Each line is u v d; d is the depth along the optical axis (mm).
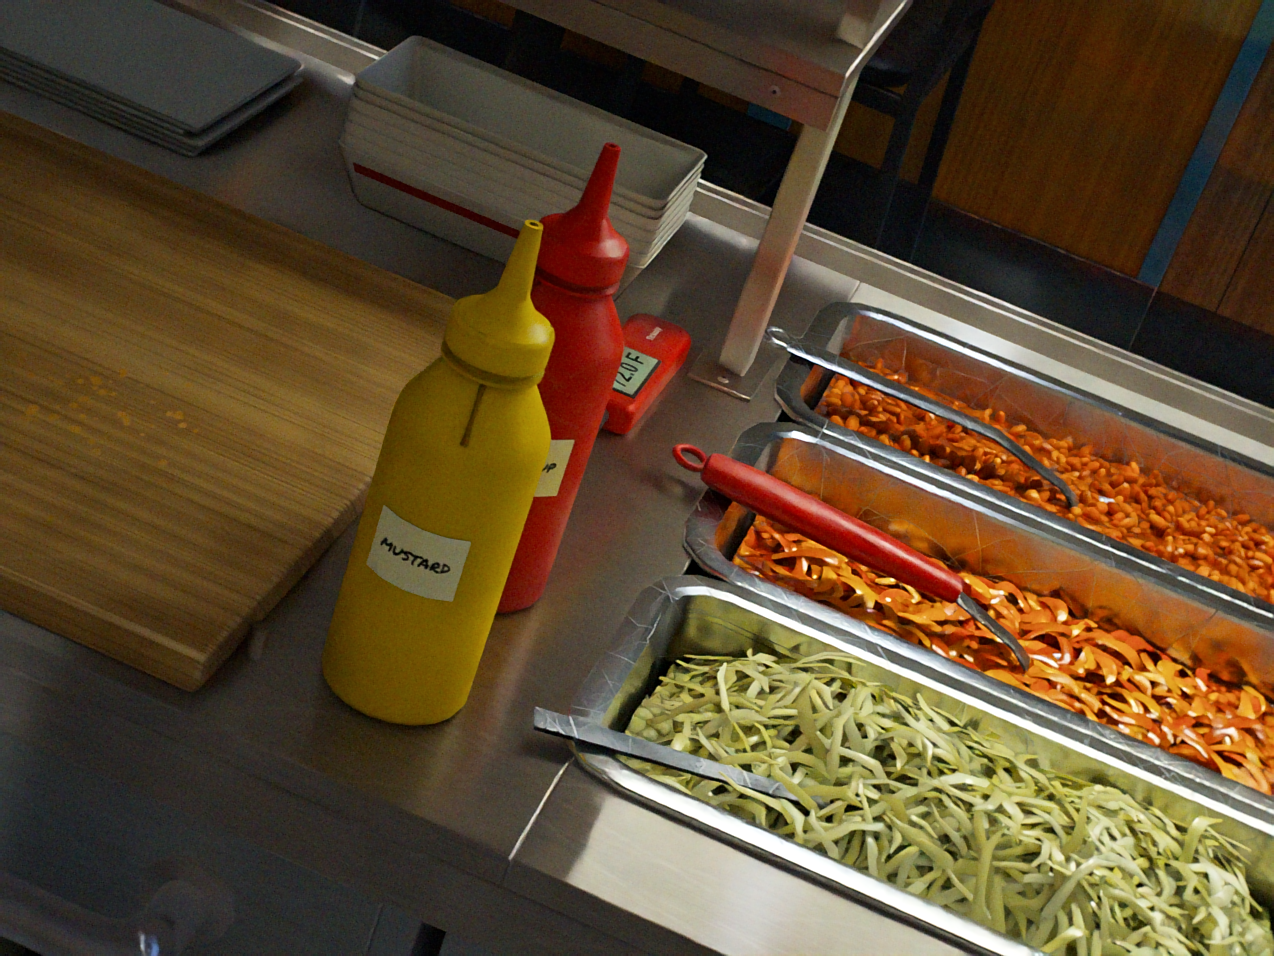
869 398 1355
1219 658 1218
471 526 894
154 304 1126
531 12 1180
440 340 1178
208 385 1079
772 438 1227
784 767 996
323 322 1159
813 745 1005
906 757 999
